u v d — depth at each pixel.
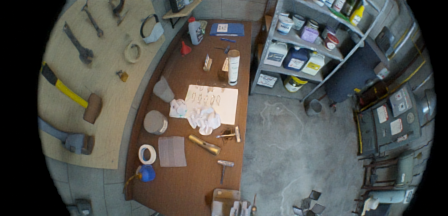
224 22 1.032
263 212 1.097
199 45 0.869
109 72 0.315
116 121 0.387
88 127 0.215
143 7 0.376
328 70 1.533
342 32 0.889
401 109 0.539
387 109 0.873
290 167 1.353
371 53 0.595
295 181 1.273
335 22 0.820
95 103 0.217
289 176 1.303
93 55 0.188
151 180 0.472
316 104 1.606
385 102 0.917
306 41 0.850
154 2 0.451
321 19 0.861
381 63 0.502
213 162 0.551
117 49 0.327
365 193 1.000
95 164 0.217
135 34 0.409
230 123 0.636
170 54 0.821
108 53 0.282
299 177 1.294
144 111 0.616
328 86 1.363
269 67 1.199
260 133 1.523
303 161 1.385
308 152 1.436
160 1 0.498
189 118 0.627
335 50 0.873
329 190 1.179
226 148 0.584
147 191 0.439
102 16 0.167
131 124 0.518
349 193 1.100
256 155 1.408
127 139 0.479
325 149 1.453
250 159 1.385
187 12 0.595
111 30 0.251
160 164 0.507
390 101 0.780
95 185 0.179
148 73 0.632
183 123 0.620
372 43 0.559
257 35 1.253
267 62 1.182
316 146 1.472
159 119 0.547
